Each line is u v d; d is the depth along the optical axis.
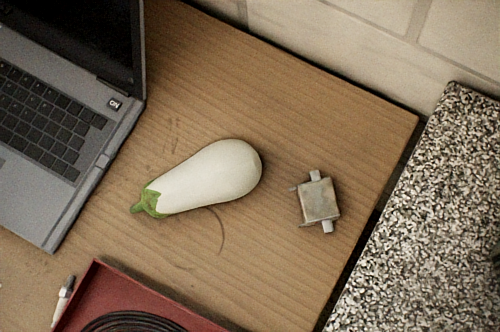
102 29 1.048
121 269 1.118
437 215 0.957
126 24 1.008
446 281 0.940
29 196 1.126
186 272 1.114
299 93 1.165
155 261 1.119
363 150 1.143
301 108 1.160
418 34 0.978
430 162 0.972
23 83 1.162
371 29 1.024
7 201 1.126
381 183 1.132
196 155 1.092
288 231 1.121
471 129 0.979
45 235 1.113
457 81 1.036
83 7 1.029
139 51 1.044
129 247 1.124
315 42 1.144
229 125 1.158
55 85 1.161
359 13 1.002
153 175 1.146
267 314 1.097
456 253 0.946
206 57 1.183
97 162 1.133
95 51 1.103
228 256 1.117
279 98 1.165
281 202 1.131
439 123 0.982
